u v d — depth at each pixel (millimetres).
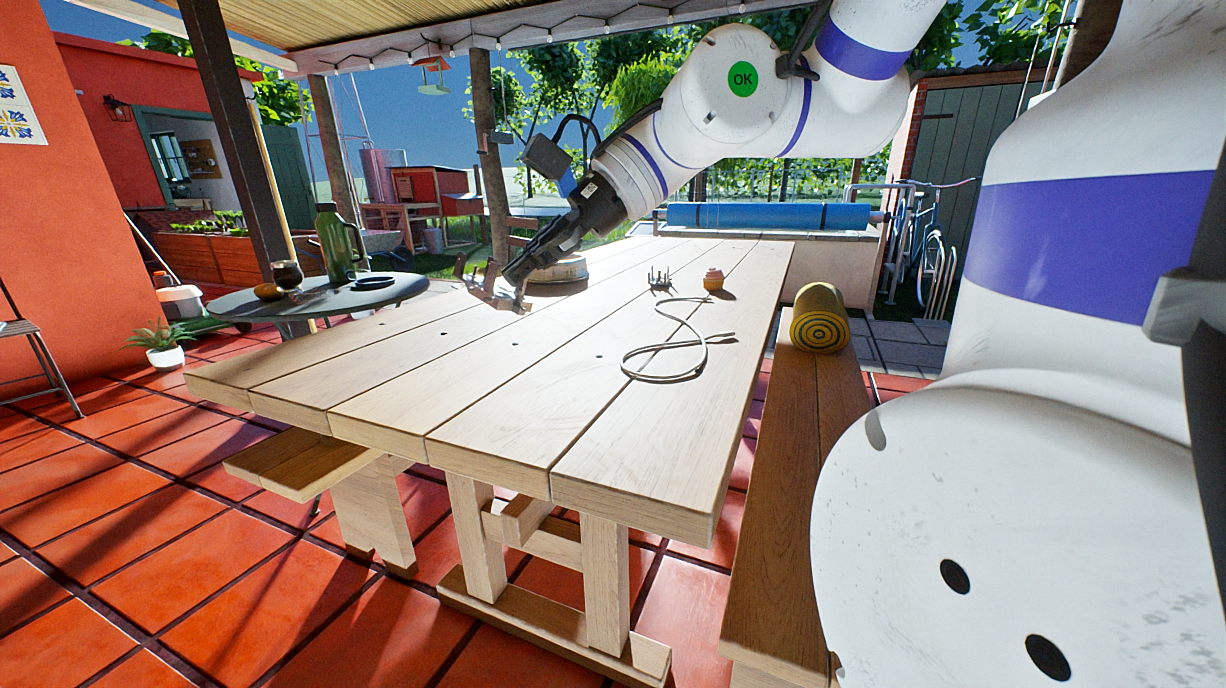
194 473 1651
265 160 2033
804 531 755
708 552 1265
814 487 864
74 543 1324
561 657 988
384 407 564
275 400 596
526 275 529
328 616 1091
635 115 466
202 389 669
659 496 396
